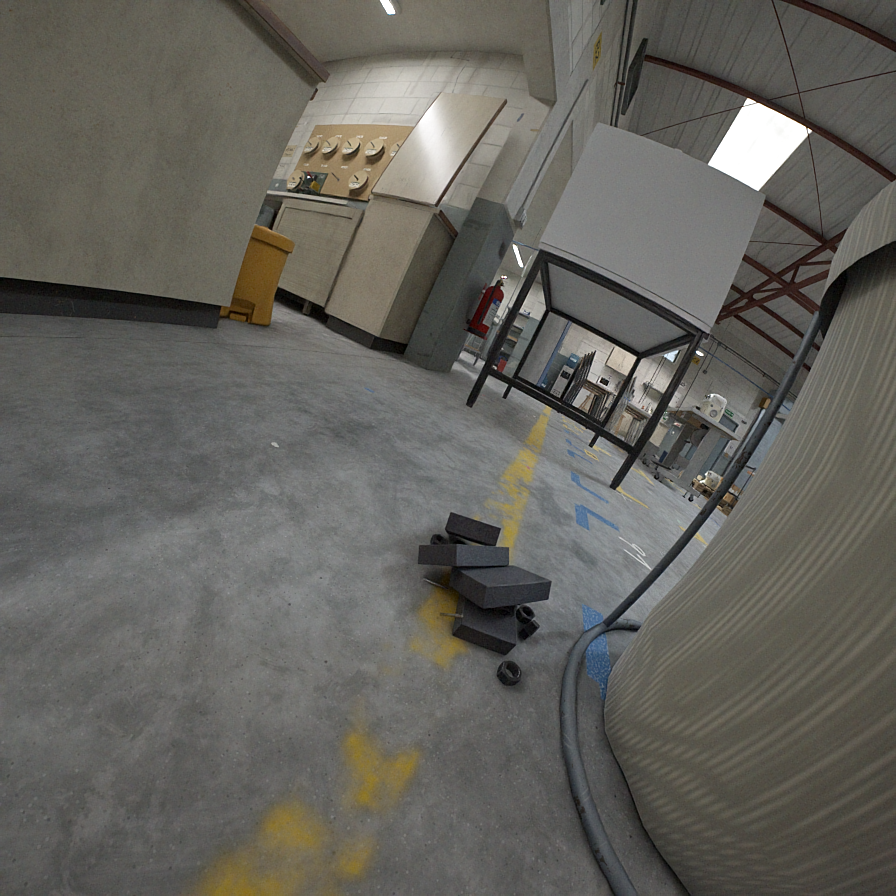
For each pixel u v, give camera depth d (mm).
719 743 125
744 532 208
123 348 454
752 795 88
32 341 296
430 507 517
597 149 993
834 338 172
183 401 425
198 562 226
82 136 255
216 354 664
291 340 1132
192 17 253
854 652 82
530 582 309
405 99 1832
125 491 233
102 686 104
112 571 166
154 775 85
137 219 447
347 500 430
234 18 307
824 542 128
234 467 365
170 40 258
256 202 692
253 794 105
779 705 106
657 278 1043
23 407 207
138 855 51
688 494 2914
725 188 837
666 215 966
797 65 1189
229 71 389
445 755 177
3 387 201
